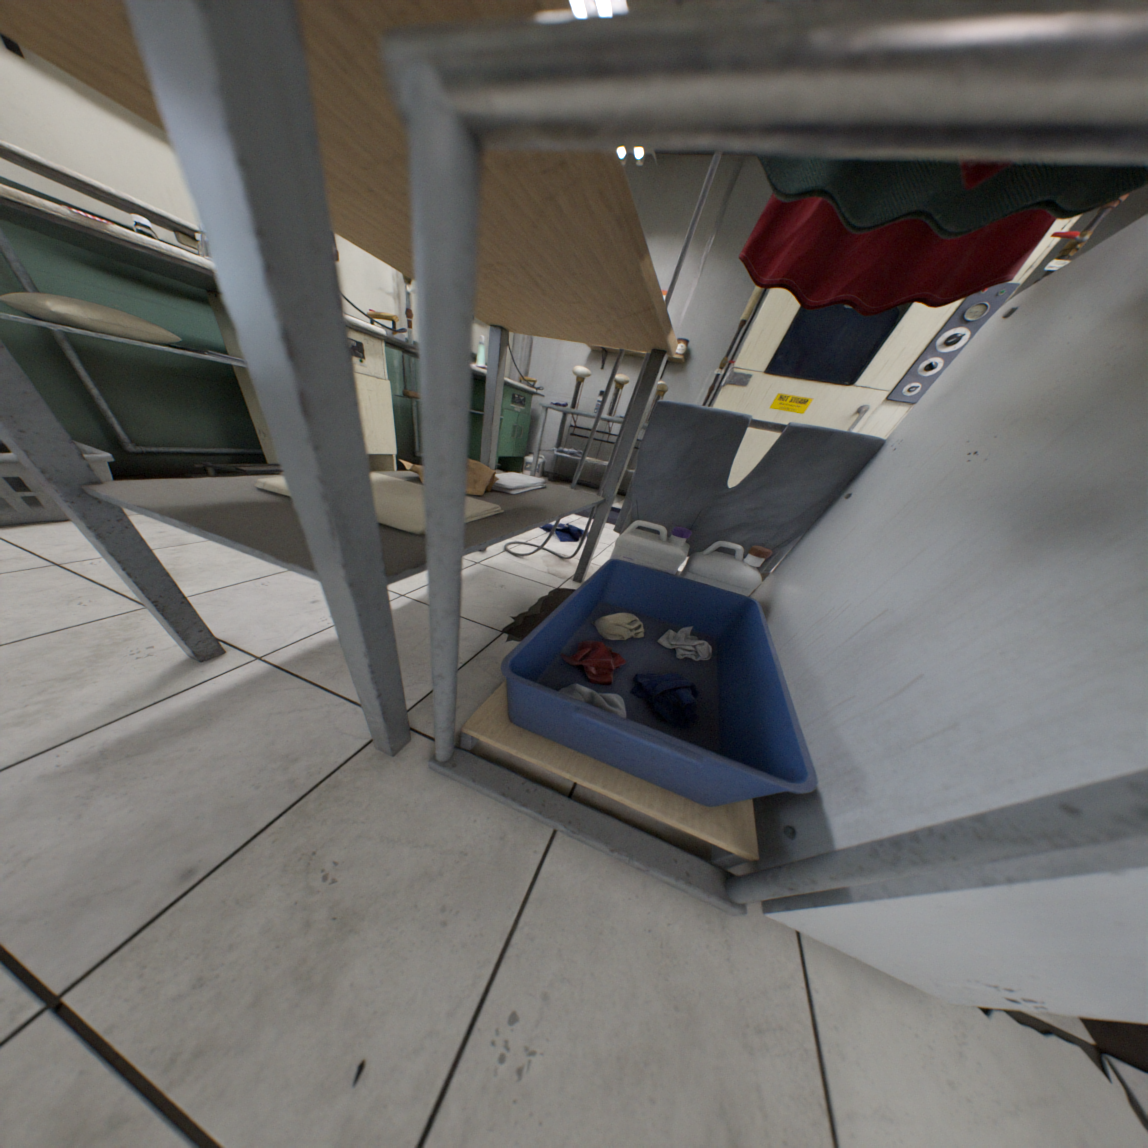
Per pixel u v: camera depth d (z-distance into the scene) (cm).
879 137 8.6
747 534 87.8
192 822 37.1
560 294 53.0
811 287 54.7
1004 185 32.4
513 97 9.9
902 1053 31.6
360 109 25.6
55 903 30.1
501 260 45.6
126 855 33.7
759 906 40.1
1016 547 31.8
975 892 22.7
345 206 40.1
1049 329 42.1
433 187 11.5
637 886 39.6
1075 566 26.5
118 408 117.4
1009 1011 36.0
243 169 12.1
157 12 10.3
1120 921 19.6
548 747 44.0
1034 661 25.9
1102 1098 31.4
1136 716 19.8
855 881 26.6
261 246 13.3
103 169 95.2
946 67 7.3
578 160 26.1
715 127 9.2
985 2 6.8
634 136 10.0
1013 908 22.3
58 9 22.6
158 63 11.0
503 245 41.5
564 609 53.2
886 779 32.1
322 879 34.9
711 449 80.2
